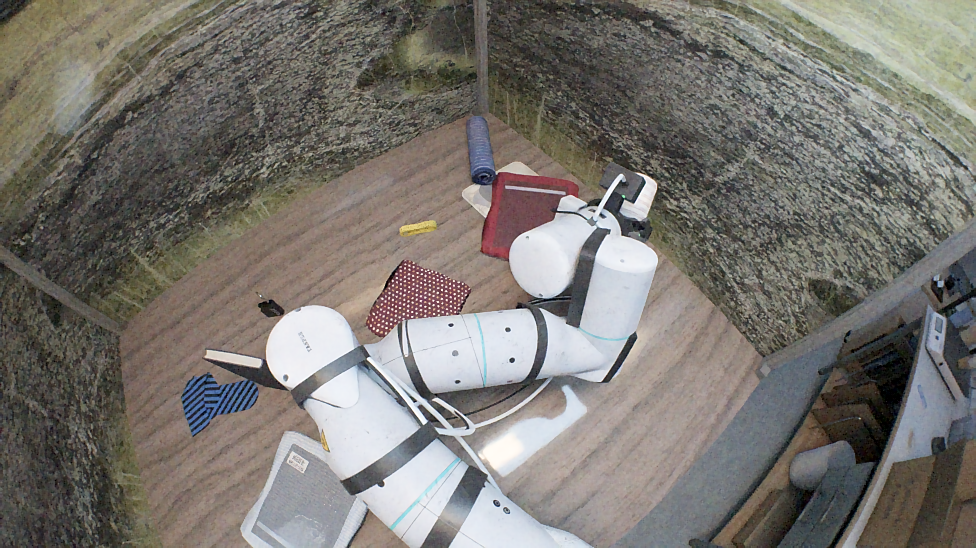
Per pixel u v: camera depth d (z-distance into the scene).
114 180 0.557
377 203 1.012
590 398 0.727
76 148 0.425
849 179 0.375
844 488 0.654
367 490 0.278
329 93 0.836
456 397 0.737
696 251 0.792
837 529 0.546
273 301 0.794
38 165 0.358
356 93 0.889
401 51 0.865
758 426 1.410
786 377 1.518
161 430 0.671
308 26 0.651
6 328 0.331
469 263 0.900
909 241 0.309
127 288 0.765
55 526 0.257
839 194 0.405
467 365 0.417
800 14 0.293
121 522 0.438
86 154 0.456
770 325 0.683
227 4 0.482
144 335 0.807
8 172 0.295
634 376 0.746
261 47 0.617
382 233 0.955
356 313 0.838
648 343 0.783
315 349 0.322
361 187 1.049
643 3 0.509
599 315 0.438
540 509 0.619
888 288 0.364
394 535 0.594
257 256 0.934
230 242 0.964
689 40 0.490
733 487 1.281
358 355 0.328
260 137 0.797
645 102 0.671
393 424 0.312
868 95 0.274
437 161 1.094
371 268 0.900
